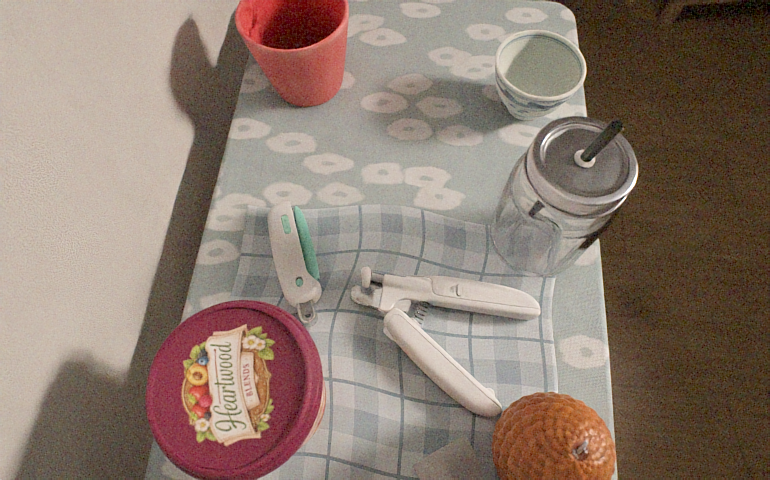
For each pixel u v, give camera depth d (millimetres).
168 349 302
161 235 484
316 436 384
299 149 494
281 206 441
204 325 308
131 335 441
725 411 1197
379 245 449
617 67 1637
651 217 1412
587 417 304
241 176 484
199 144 554
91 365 384
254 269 442
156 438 279
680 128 1533
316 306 428
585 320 417
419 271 438
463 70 529
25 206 306
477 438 382
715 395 1212
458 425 386
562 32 547
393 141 495
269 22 488
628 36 1692
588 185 310
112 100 387
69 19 334
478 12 563
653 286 1330
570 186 310
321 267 442
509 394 394
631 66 1638
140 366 460
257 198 473
